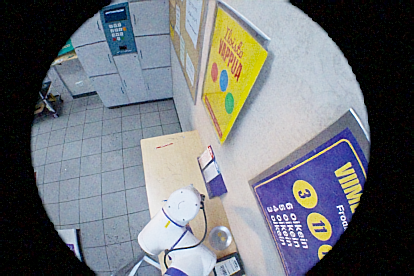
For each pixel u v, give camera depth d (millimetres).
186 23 838
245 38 336
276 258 435
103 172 1840
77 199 1634
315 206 259
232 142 608
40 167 1733
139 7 1231
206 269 395
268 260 486
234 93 450
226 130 564
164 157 1032
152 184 933
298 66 254
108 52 1531
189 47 892
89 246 1405
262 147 421
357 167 174
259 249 544
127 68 1787
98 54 1509
